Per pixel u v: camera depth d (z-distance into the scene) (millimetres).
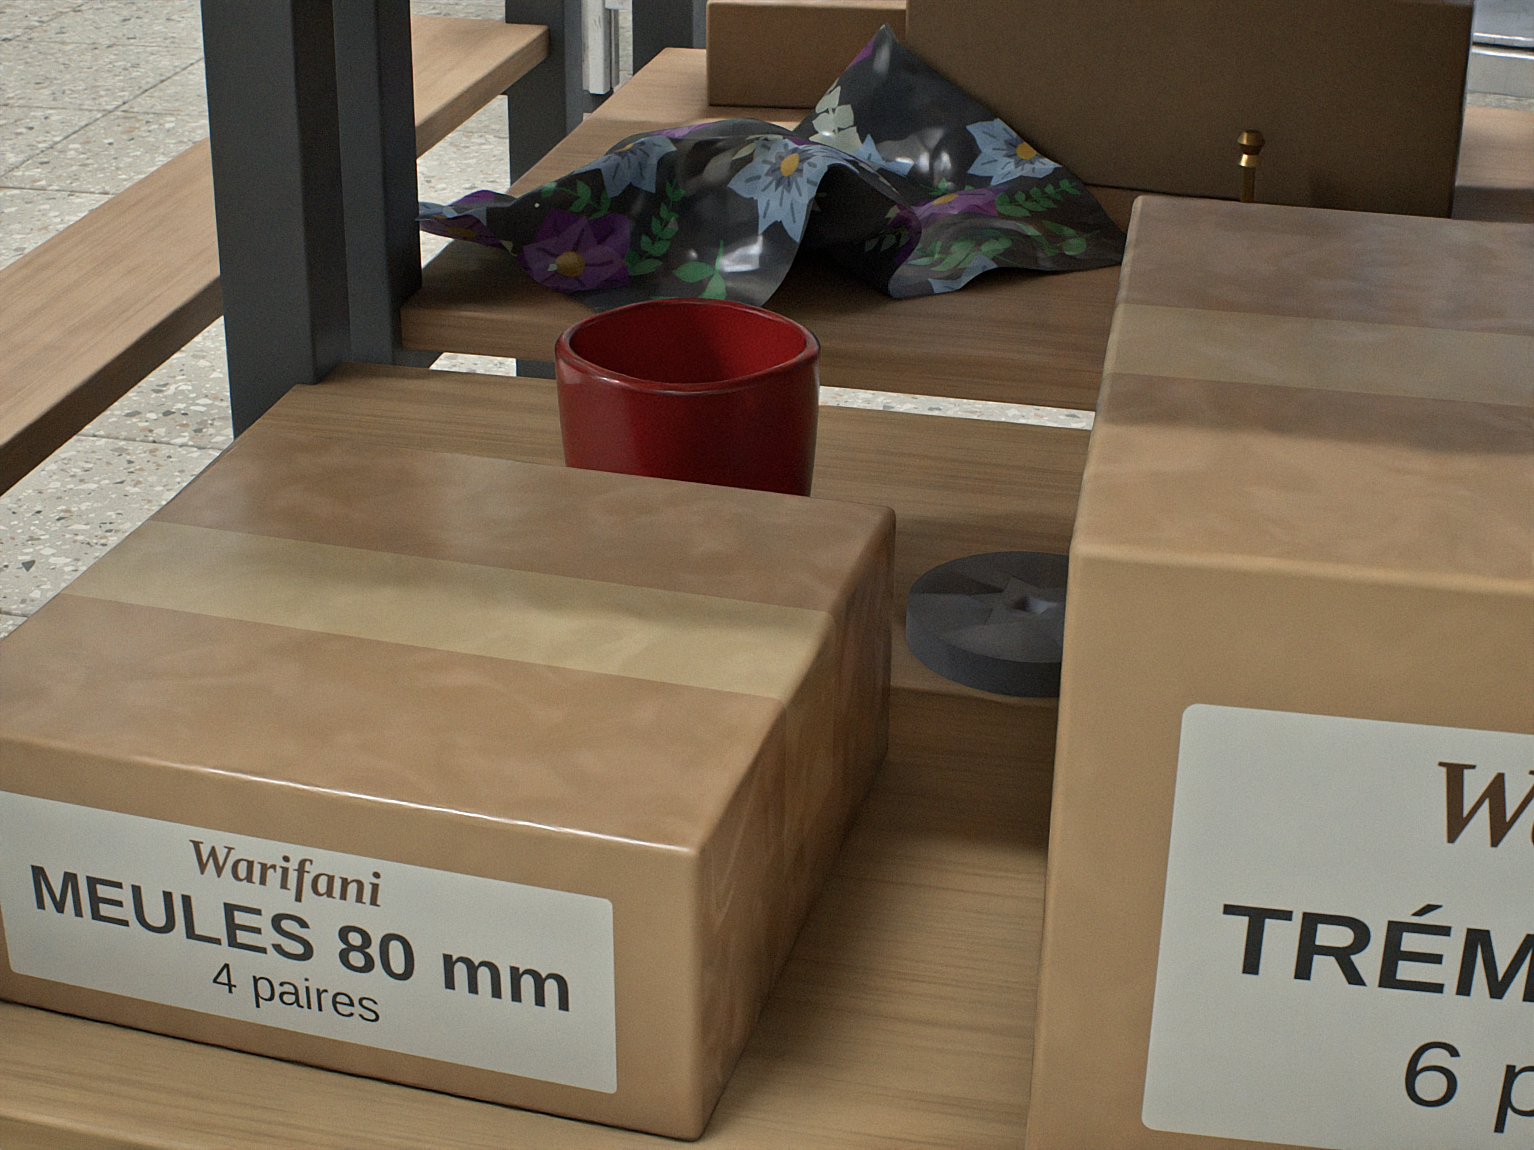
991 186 1214
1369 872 500
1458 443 531
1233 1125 533
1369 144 1197
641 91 1415
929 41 1244
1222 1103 531
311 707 589
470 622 630
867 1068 594
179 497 699
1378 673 481
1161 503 501
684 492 704
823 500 699
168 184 1252
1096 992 525
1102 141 1238
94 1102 578
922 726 746
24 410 974
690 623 630
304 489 705
